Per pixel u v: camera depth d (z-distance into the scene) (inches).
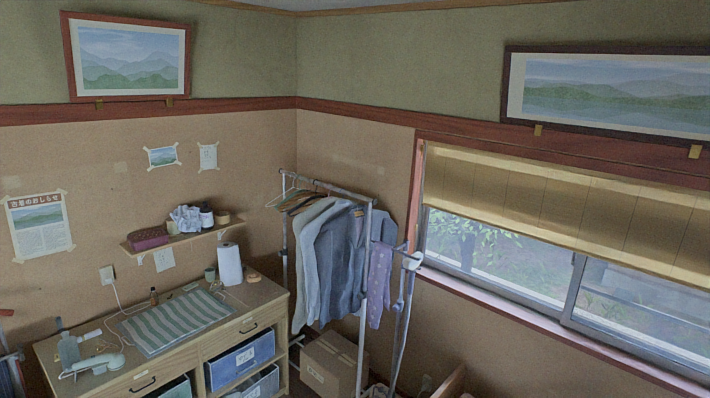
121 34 67.86
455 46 72.35
